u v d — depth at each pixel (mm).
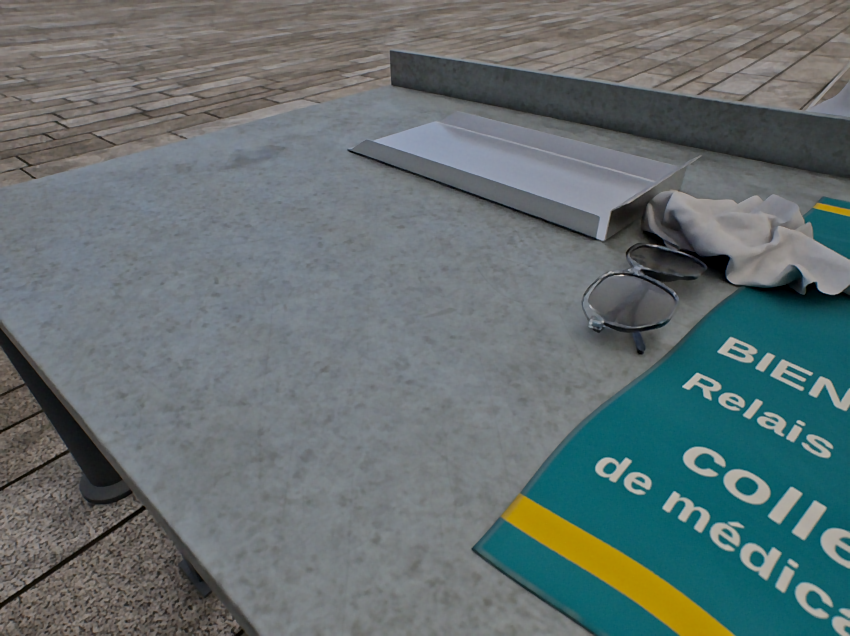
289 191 579
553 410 311
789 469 274
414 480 273
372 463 282
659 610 218
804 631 212
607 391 323
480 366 343
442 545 244
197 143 719
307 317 389
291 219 522
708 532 246
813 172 609
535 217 519
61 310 400
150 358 353
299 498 265
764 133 628
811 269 408
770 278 404
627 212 485
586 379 332
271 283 427
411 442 293
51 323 387
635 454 283
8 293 420
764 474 272
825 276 398
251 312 395
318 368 344
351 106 860
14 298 414
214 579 233
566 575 230
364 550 242
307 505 261
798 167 621
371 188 582
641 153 666
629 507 257
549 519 252
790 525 249
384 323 382
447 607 221
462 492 267
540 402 317
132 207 551
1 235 503
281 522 254
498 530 248
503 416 308
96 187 597
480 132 729
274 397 323
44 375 345
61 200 568
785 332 367
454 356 352
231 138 734
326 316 390
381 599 224
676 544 241
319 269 444
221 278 434
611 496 262
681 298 403
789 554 237
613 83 720
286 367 345
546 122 777
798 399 315
